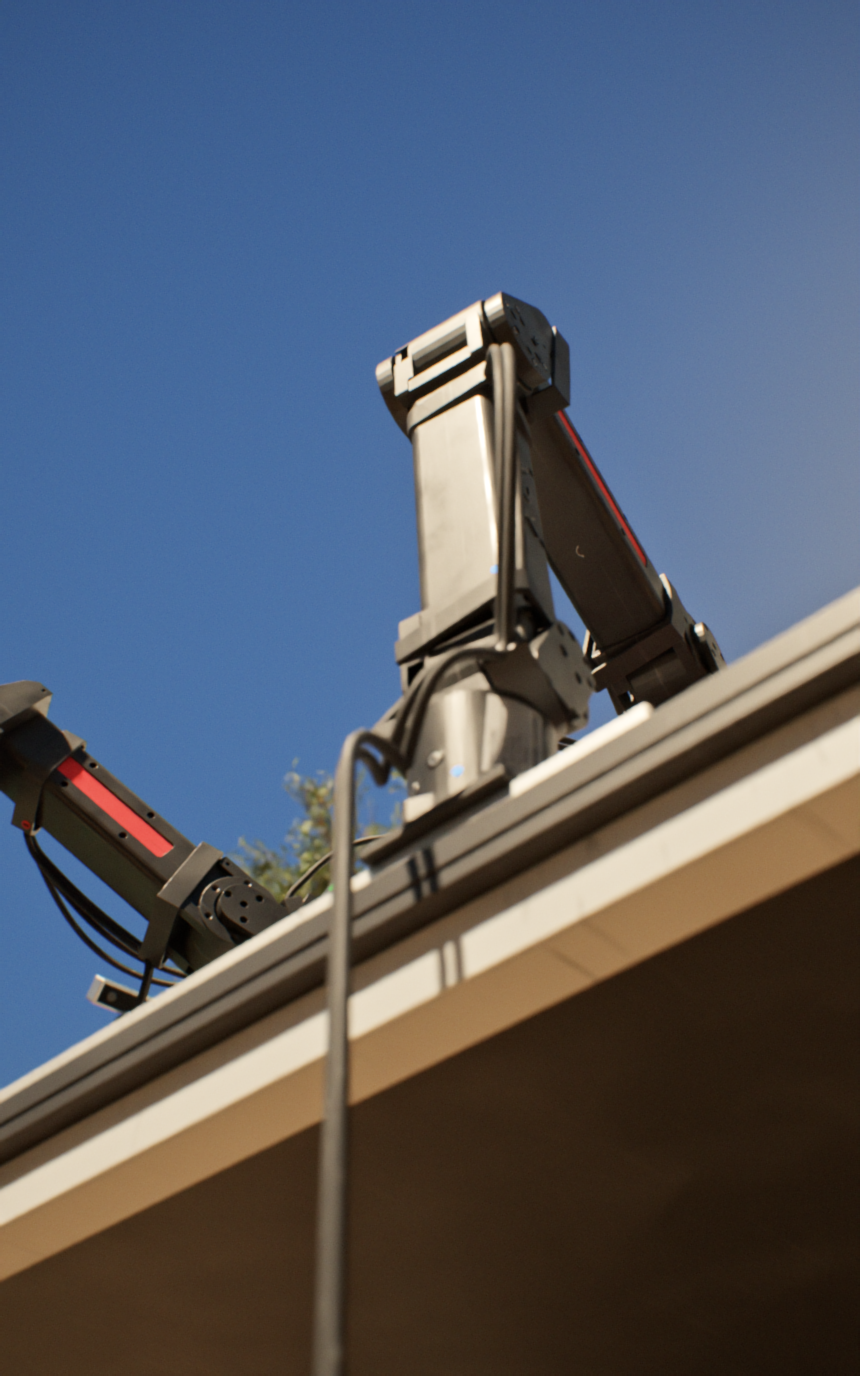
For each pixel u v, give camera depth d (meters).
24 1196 0.542
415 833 0.496
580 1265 0.651
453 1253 0.638
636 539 0.889
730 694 0.408
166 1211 0.601
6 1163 0.565
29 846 1.030
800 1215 0.621
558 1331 0.704
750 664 0.409
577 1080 0.536
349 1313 0.681
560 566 0.869
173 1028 0.517
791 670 0.397
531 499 0.690
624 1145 0.572
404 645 0.606
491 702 0.529
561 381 0.798
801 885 0.455
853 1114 0.560
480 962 0.435
